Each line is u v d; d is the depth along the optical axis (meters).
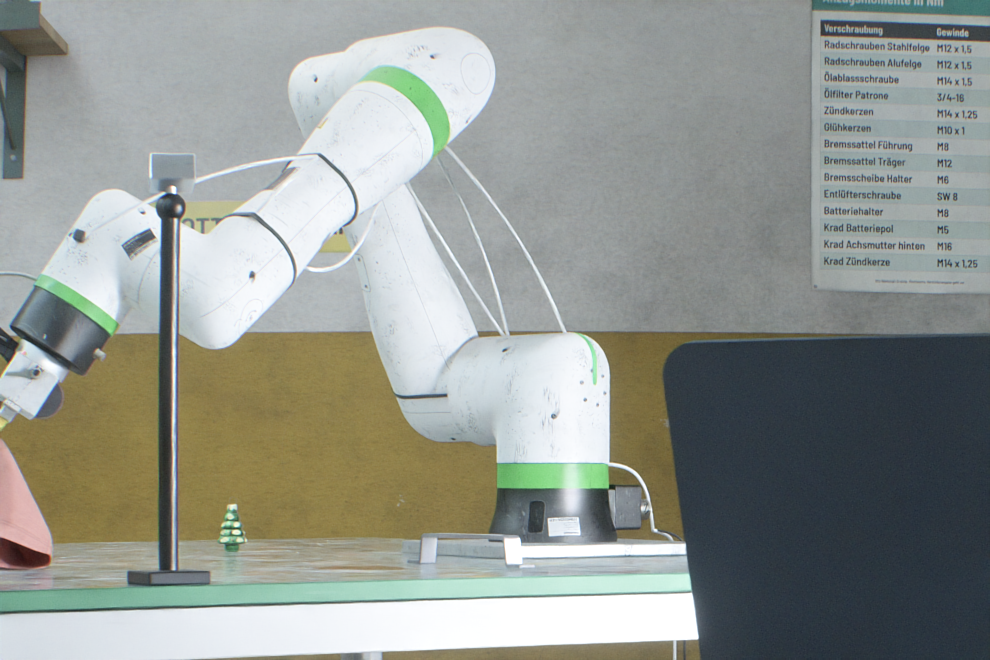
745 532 0.963
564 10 4.630
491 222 4.645
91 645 2.151
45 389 2.559
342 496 4.652
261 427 4.624
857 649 0.956
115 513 4.604
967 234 4.750
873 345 0.911
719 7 4.664
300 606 2.260
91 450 4.590
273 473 4.633
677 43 4.660
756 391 0.941
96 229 2.560
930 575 0.930
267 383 4.619
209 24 4.554
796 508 0.949
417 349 3.040
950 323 4.761
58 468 4.585
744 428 0.948
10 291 4.548
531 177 4.648
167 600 2.178
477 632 2.362
